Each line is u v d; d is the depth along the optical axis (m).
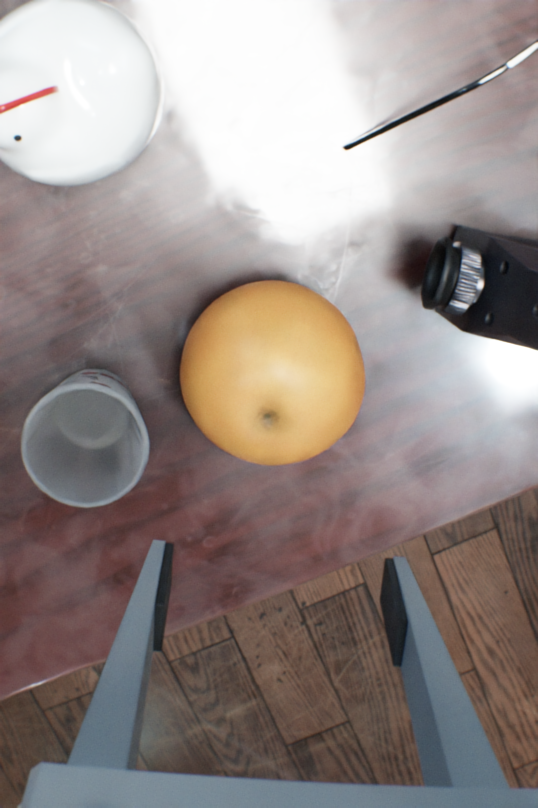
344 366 0.412
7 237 0.447
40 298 0.454
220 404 0.408
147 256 0.454
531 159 0.458
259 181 0.451
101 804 0.142
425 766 0.214
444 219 0.461
